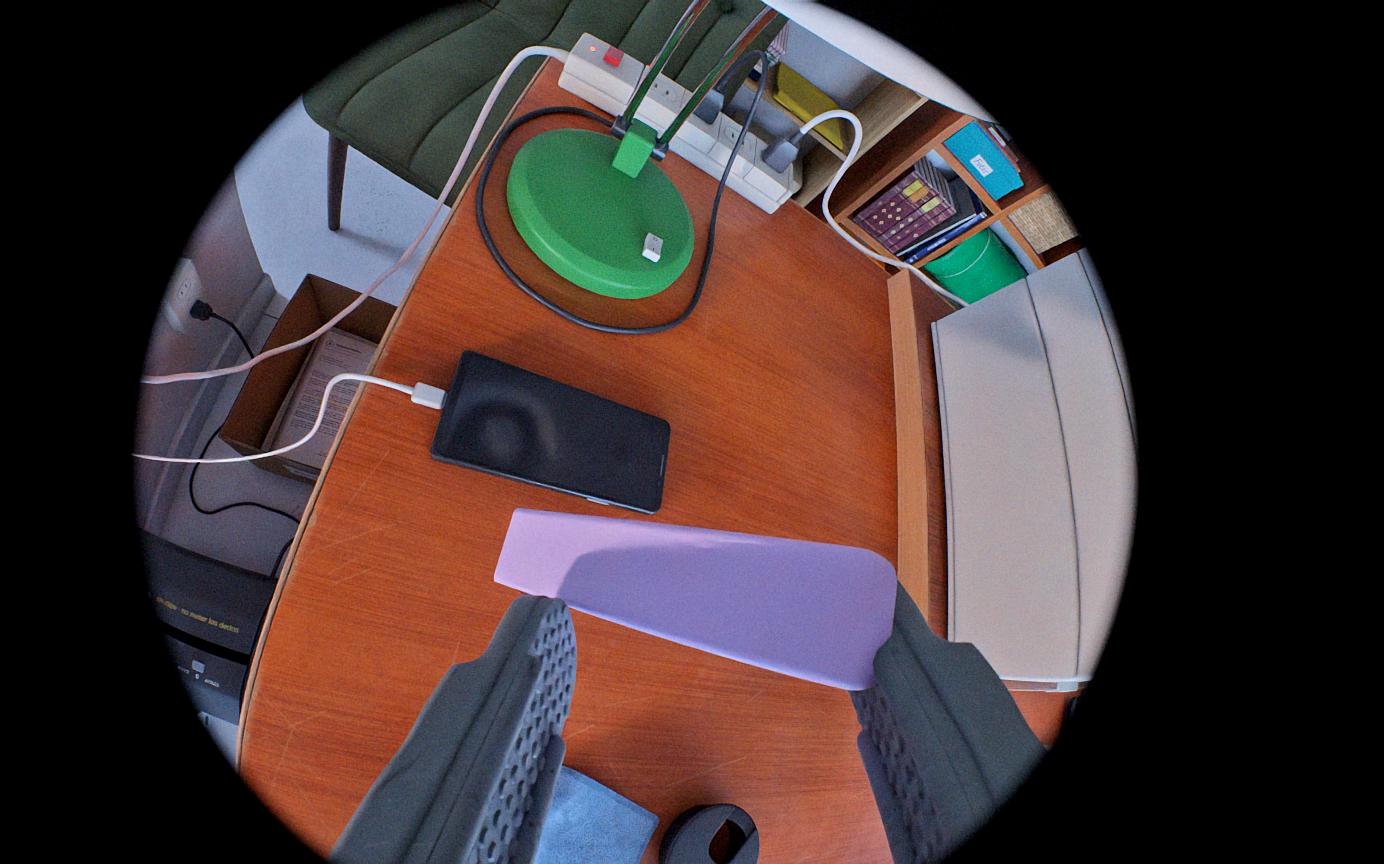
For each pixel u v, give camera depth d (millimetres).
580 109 363
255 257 739
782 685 323
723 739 290
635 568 99
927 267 1664
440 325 269
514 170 299
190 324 567
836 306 472
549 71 367
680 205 360
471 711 67
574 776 236
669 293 362
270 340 659
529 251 311
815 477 390
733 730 295
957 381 446
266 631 193
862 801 333
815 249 482
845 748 337
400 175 673
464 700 69
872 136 1258
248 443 700
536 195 296
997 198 1285
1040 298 377
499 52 761
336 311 804
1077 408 325
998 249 1546
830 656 70
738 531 337
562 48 843
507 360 284
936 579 391
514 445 264
